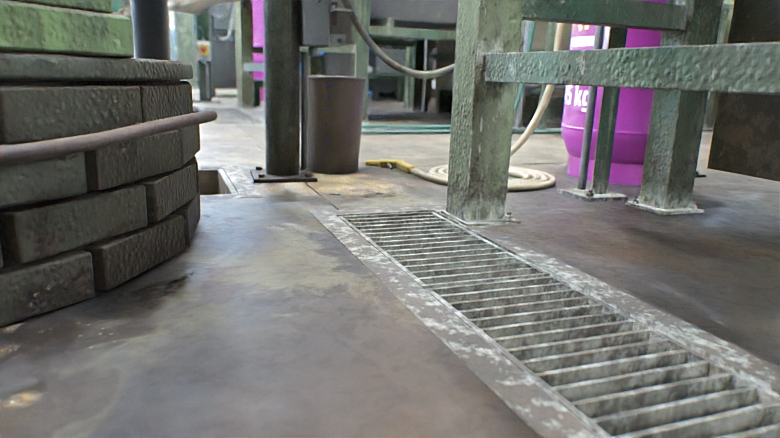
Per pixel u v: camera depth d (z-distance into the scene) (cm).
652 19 123.0
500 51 110.4
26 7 61.4
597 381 57.7
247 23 419.3
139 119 77.5
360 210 125.6
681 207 136.1
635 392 55.9
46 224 66.5
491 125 113.4
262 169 166.8
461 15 113.5
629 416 52.2
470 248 103.3
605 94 141.9
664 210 134.1
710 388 59.3
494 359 61.1
